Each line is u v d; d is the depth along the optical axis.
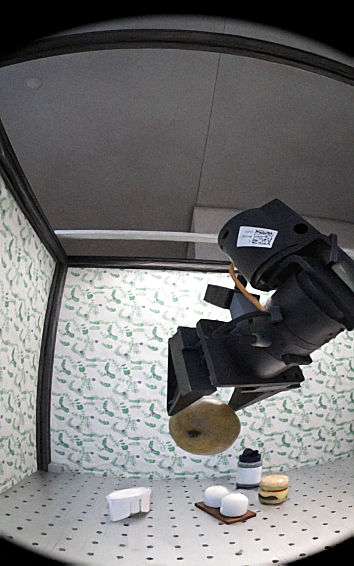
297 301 0.181
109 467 0.782
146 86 0.921
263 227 0.212
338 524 0.326
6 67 0.674
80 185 1.623
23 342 0.761
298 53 0.243
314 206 1.758
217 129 1.187
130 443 0.825
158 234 0.901
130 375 0.920
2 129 0.420
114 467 0.784
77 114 1.060
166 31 0.227
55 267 1.015
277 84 0.857
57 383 0.887
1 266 0.619
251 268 0.213
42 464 0.735
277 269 0.207
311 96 0.888
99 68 0.794
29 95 0.883
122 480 0.744
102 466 0.782
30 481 0.598
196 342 0.251
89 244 2.382
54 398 0.865
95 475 0.764
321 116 0.999
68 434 0.818
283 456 0.826
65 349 0.937
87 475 0.756
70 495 0.553
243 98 0.971
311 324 0.178
